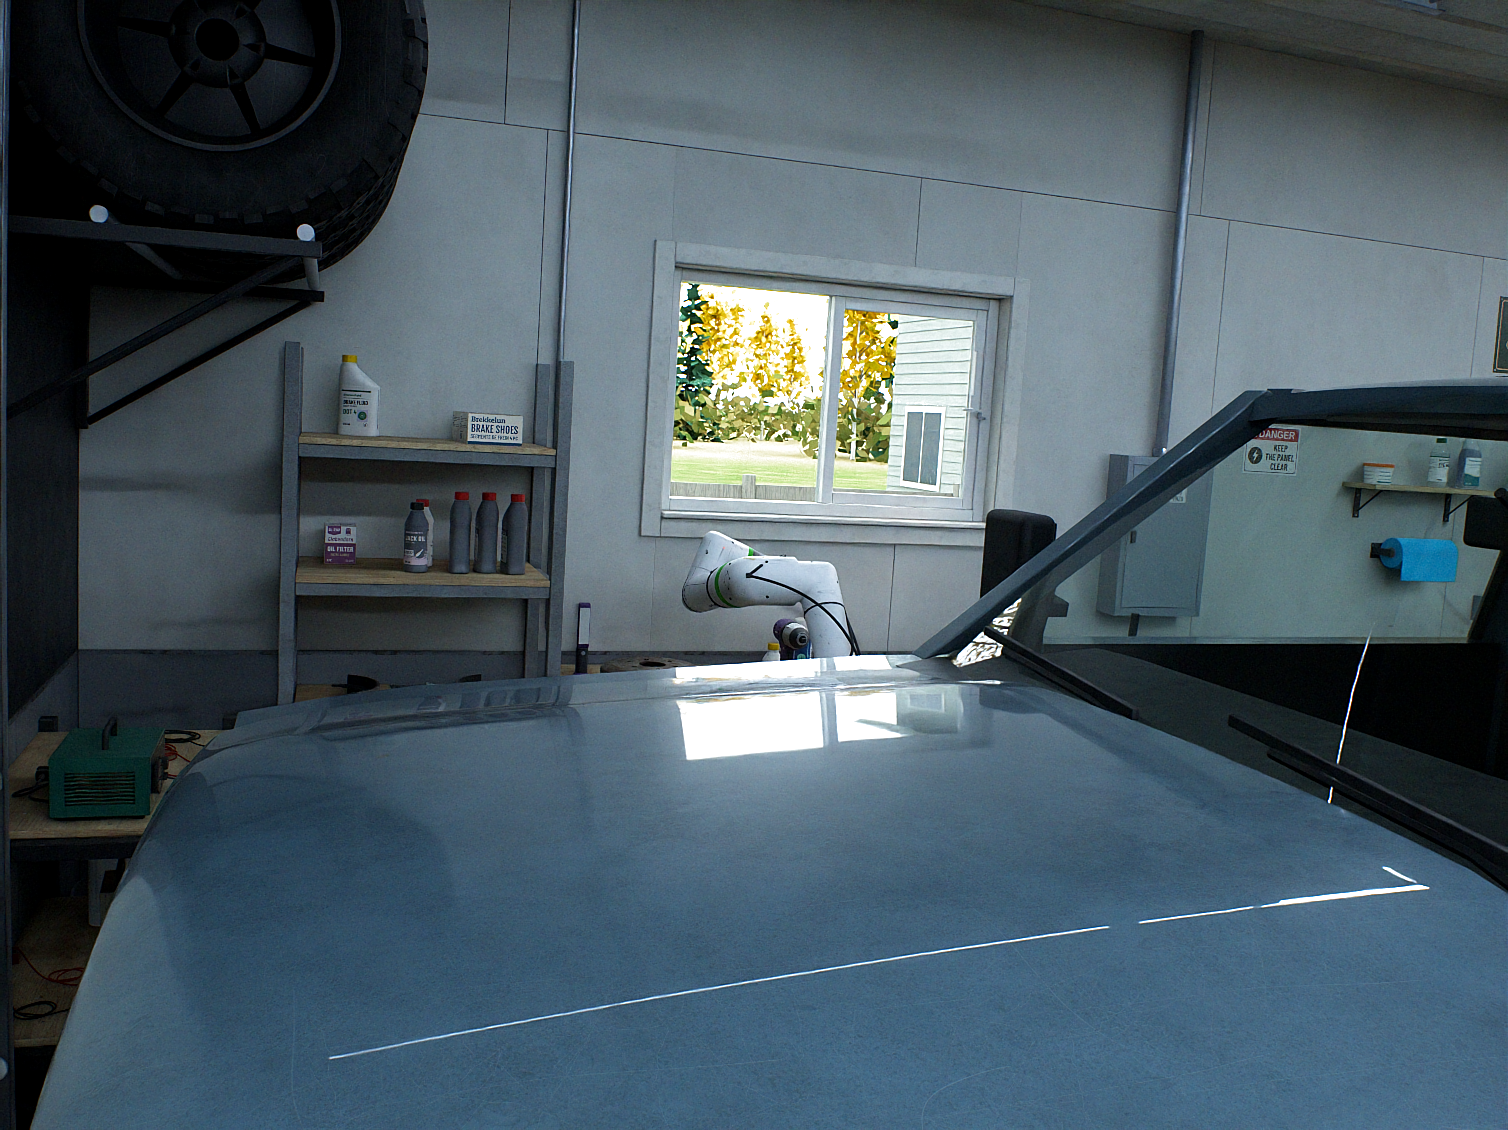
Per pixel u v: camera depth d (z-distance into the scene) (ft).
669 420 13.396
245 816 4.155
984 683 6.193
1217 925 3.358
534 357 12.669
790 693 5.870
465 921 3.301
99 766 8.091
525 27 12.243
